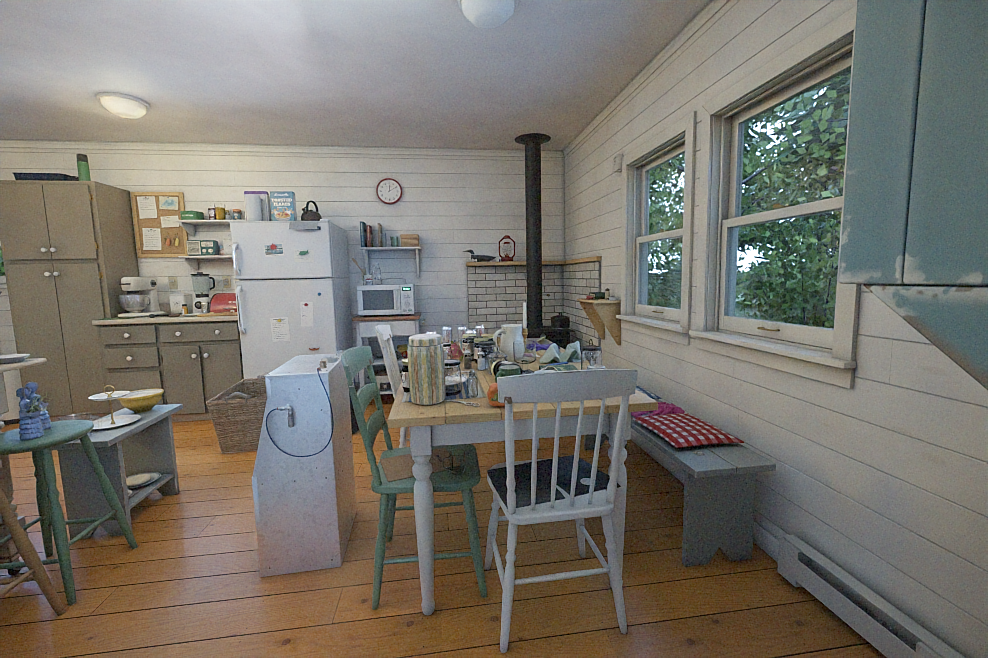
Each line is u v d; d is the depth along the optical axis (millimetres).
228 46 2375
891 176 119
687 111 2320
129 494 2169
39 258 3567
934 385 1205
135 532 2097
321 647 1417
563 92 3064
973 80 100
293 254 3553
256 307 3558
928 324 111
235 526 2130
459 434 1494
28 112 3218
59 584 1742
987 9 97
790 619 1491
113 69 2602
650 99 2705
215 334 3653
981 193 99
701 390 2286
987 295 99
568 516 1372
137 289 3740
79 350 3683
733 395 2037
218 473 2725
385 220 4338
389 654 1386
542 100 3196
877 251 123
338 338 3764
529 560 1829
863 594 1371
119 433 2031
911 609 1287
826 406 1546
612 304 3237
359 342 3977
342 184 4244
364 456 2939
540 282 4193
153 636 1476
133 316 3692
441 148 4318
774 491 1808
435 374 1474
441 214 4408
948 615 1192
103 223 3662
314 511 1768
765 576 1703
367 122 3570
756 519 1916
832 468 1531
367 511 2242
